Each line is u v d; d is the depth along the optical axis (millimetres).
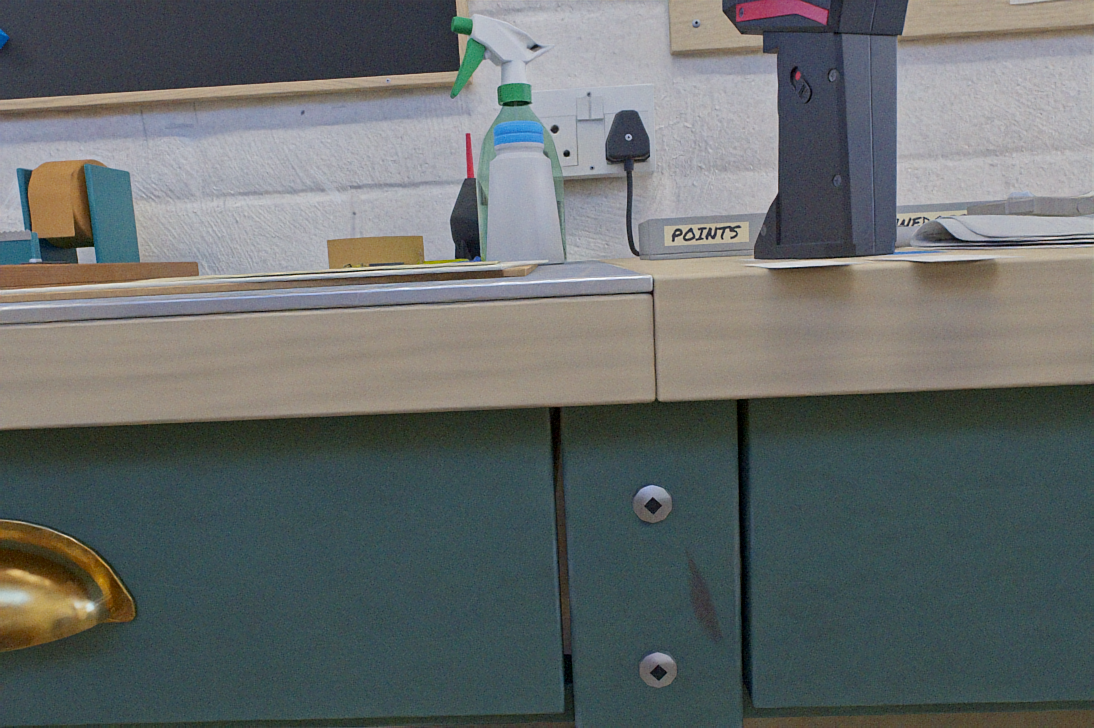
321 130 974
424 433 263
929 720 641
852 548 262
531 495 264
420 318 229
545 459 262
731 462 262
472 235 873
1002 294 221
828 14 295
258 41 940
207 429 265
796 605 265
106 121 983
